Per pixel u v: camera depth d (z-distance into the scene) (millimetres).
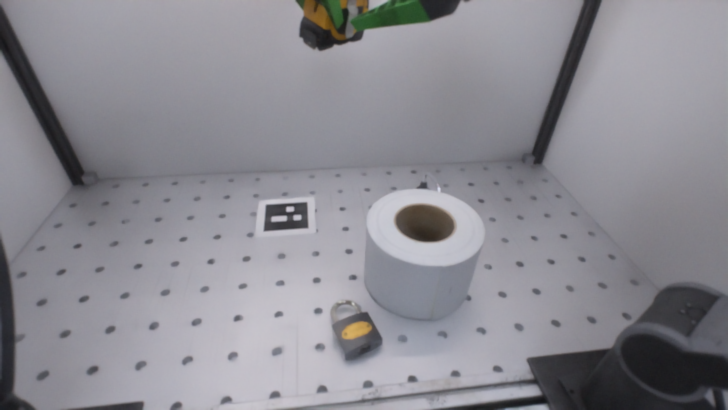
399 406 394
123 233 625
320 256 599
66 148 678
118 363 452
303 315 513
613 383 349
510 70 716
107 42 600
